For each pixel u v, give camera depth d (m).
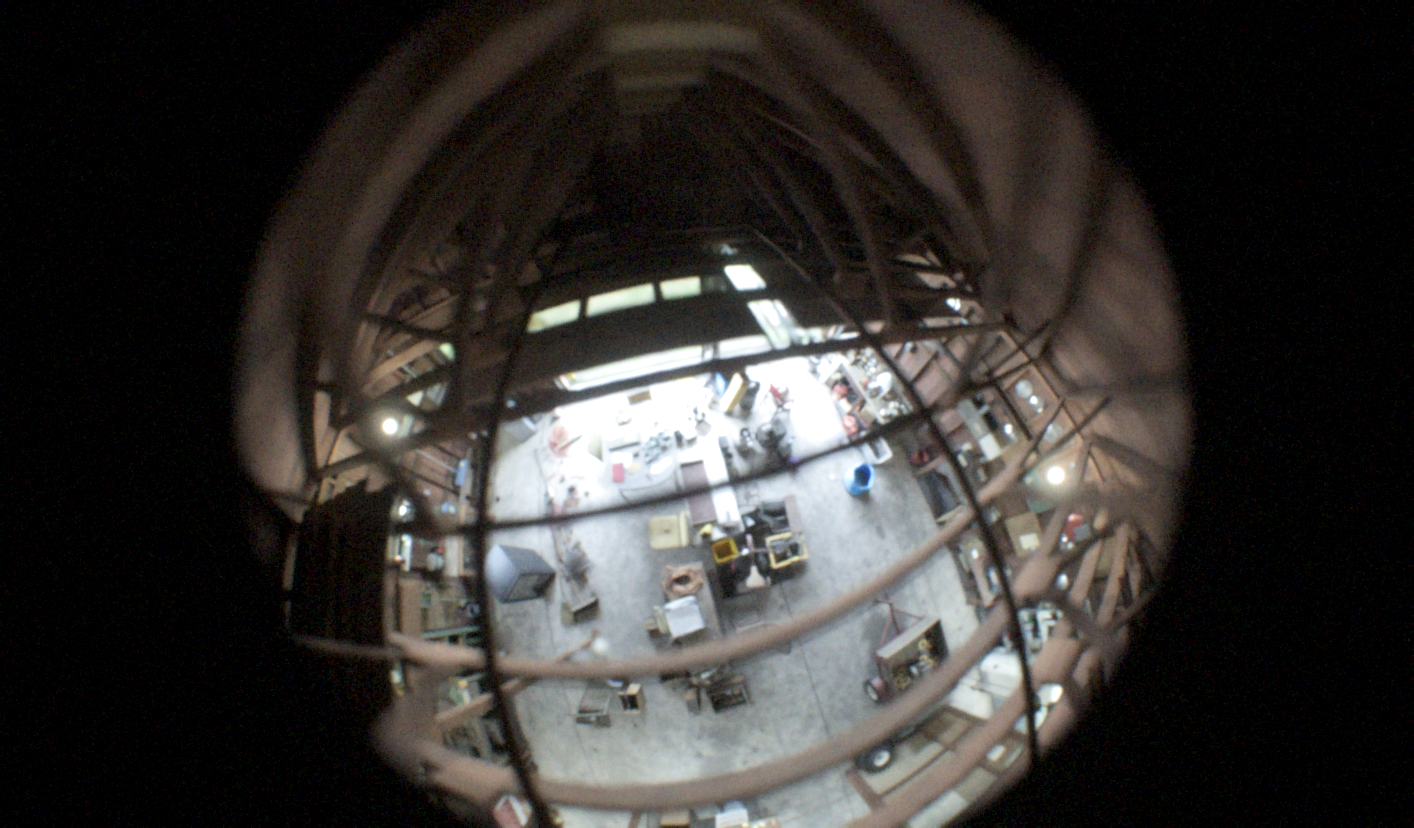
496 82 0.267
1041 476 1.622
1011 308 1.518
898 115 0.490
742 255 1.960
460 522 0.720
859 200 0.654
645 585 2.778
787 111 0.980
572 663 0.571
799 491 3.523
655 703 1.855
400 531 0.622
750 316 1.843
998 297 0.348
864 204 0.668
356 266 0.399
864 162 1.294
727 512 2.910
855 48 0.208
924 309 1.293
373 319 0.702
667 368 1.188
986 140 0.273
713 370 1.288
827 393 4.530
